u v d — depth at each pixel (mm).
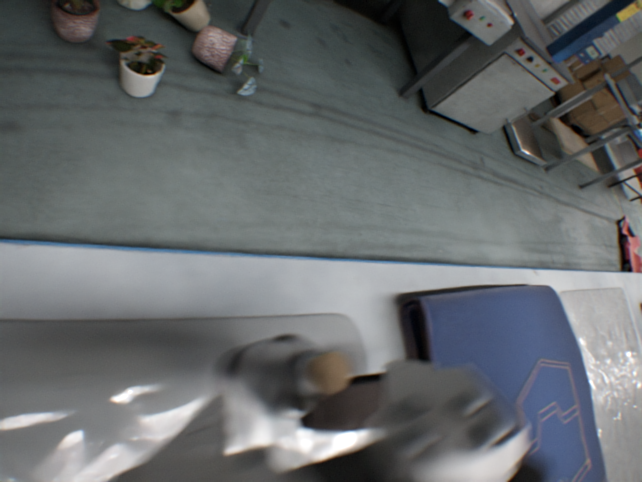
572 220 2948
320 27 1785
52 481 141
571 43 1526
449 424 50
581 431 358
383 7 2297
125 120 1040
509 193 2345
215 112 1238
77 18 916
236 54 1390
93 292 182
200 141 1166
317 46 1709
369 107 1764
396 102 1925
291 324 243
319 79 1623
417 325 296
